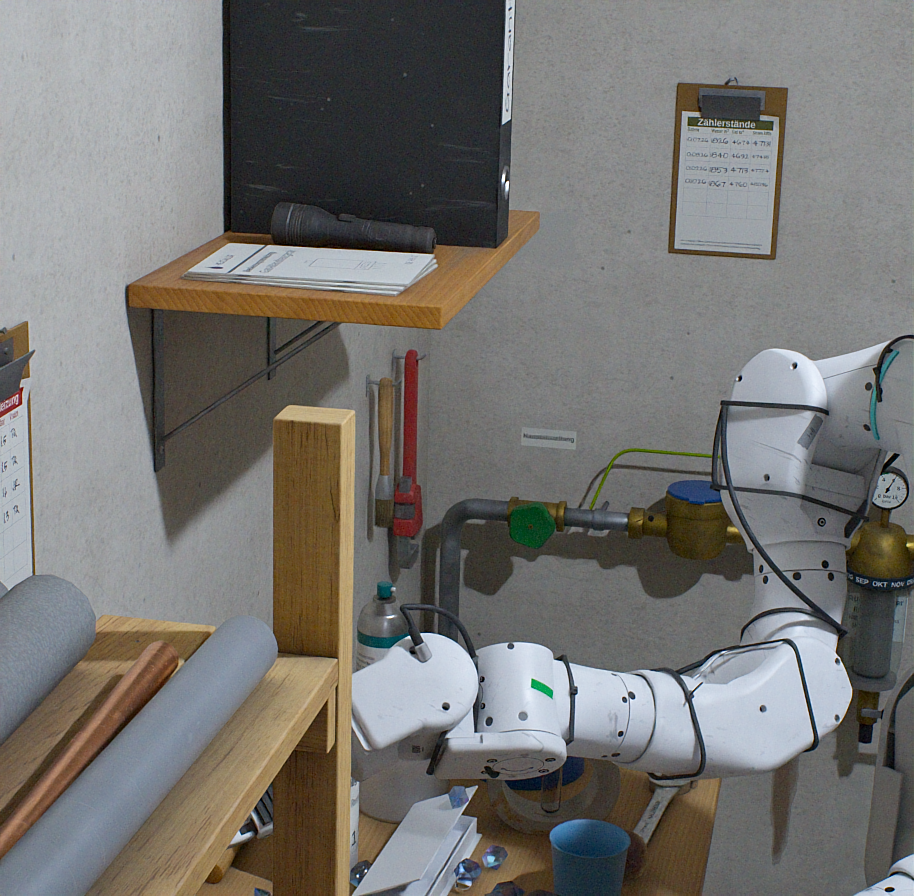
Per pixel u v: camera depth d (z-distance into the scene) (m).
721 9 2.945
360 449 2.763
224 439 2.141
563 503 3.108
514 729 1.609
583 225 3.075
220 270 1.831
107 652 1.222
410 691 1.589
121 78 1.757
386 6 1.978
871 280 3.007
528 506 3.054
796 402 1.799
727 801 3.284
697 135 2.997
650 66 2.989
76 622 1.158
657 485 3.163
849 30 2.916
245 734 1.112
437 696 1.591
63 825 0.917
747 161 2.992
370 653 2.339
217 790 1.044
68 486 1.713
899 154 2.949
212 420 2.095
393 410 2.776
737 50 2.956
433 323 1.755
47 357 1.644
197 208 1.991
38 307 1.617
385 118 2.009
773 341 3.063
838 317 3.032
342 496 1.199
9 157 1.538
